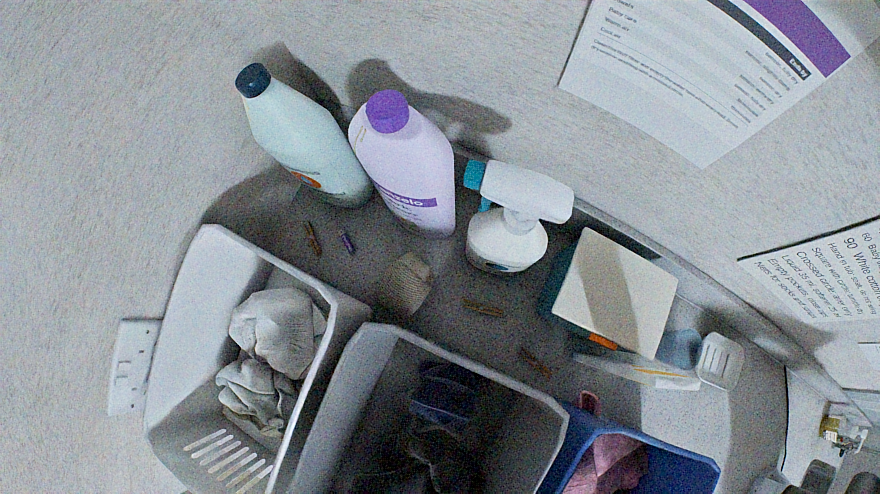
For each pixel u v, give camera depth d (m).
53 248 0.128
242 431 0.426
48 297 0.129
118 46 0.116
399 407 0.414
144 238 0.240
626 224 0.372
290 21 0.254
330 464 0.356
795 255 0.193
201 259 0.315
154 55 0.157
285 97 0.244
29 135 0.071
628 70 0.167
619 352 0.430
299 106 0.260
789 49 0.070
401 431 0.412
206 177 0.298
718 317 0.420
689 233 0.303
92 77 0.108
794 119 0.104
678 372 0.419
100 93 0.124
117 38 0.111
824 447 0.344
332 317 0.275
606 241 0.345
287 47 0.307
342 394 0.298
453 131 0.371
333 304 0.277
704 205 0.246
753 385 0.402
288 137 0.277
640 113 0.198
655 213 0.312
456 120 0.344
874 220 0.084
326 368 0.319
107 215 0.183
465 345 0.443
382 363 0.414
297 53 0.315
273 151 0.305
